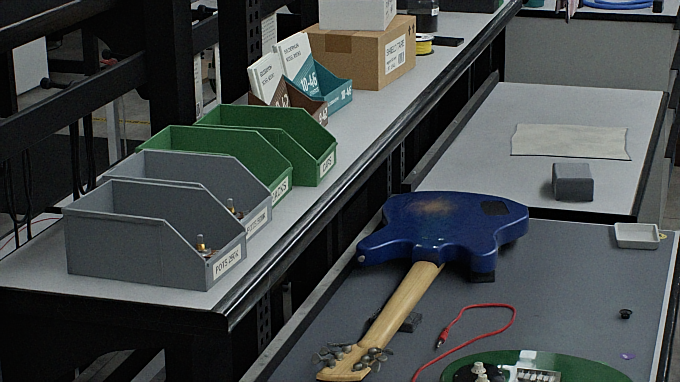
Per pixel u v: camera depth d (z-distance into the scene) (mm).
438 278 2748
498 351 2312
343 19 2175
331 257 2983
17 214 5514
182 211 1466
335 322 2544
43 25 1761
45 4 1535
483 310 2589
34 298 1378
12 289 1383
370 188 3151
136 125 6800
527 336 2473
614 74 4794
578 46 4800
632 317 2549
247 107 1786
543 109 4020
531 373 2222
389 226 2836
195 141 1693
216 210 1450
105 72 1945
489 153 3593
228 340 2536
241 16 2145
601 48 4778
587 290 2678
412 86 2183
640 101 4095
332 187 1687
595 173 3414
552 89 4252
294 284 3207
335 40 2154
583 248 2901
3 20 1450
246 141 1673
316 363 2249
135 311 1346
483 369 2229
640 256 2851
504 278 2743
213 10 2483
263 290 1414
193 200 1456
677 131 5192
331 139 1772
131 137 6590
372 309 2601
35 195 5738
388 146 1887
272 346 2376
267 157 1672
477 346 2434
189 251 1357
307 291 2991
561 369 2242
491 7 2762
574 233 2991
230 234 1453
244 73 2175
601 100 4113
